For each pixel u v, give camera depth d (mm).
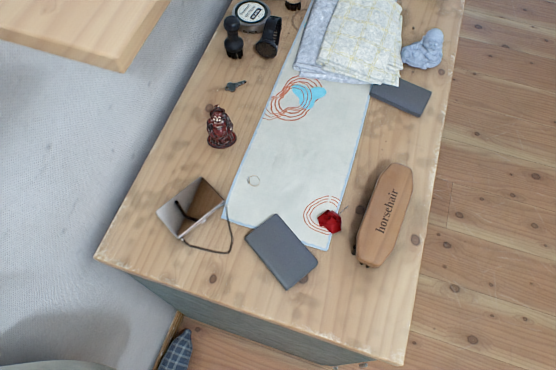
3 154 406
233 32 714
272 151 682
